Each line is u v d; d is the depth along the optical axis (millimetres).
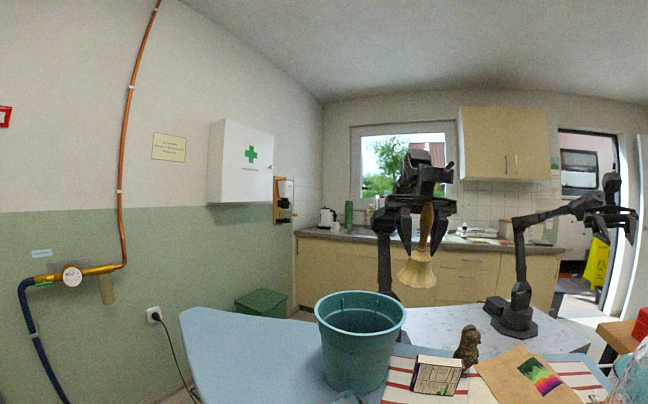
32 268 398
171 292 1007
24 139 358
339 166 2526
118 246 762
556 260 1081
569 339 408
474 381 284
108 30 554
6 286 285
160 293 947
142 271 866
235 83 1353
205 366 348
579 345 358
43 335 382
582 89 1084
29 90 331
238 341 454
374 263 1793
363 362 292
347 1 974
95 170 657
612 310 982
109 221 726
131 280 809
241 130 1259
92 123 614
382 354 299
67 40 405
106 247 709
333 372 317
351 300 432
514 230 651
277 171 1862
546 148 1261
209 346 416
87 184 628
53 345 410
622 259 974
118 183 732
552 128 1403
